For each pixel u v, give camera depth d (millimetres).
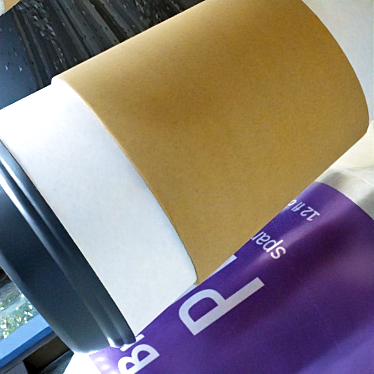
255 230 228
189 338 259
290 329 255
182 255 214
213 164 210
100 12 298
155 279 212
